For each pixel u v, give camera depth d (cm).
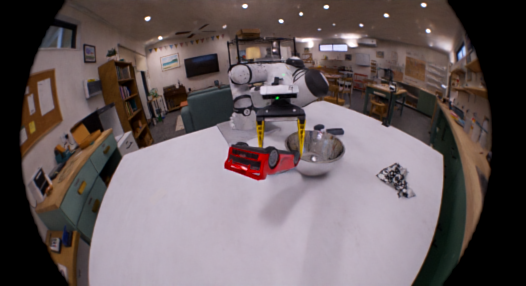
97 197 45.6
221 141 83.3
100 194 49.6
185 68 435.0
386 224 27.4
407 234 20.6
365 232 28.2
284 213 40.1
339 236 29.9
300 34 570.4
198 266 26.0
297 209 40.7
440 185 25.8
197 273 24.1
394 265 15.2
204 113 212.8
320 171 48.4
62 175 24.8
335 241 28.9
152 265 23.2
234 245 32.1
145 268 21.6
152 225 35.6
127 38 191.7
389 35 271.4
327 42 623.2
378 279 14.5
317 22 352.3
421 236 16.5
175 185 53.4
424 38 132.3
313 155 63.5
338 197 41.7
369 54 444.4
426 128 198.5
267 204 43.8
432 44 124.7
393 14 127.3
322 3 201.8
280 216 39.4
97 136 66.5
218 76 506.6
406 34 187.9
